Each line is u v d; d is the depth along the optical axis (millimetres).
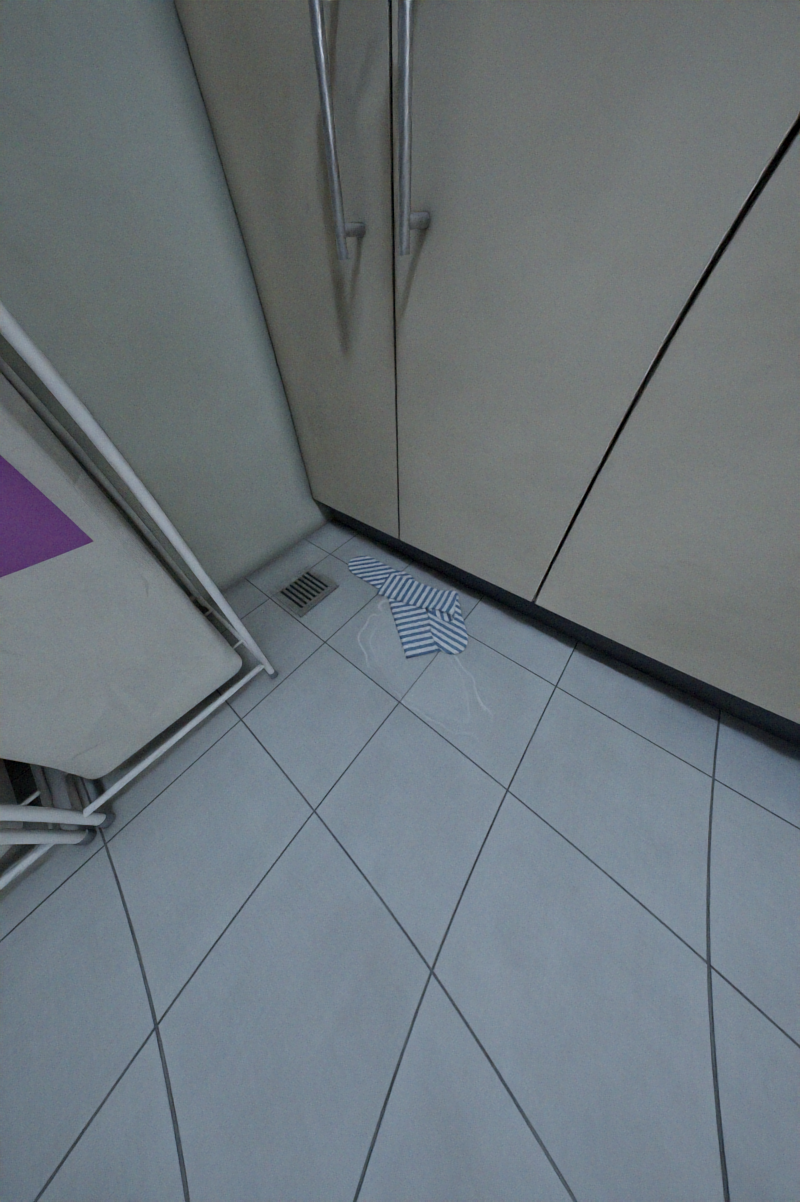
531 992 335
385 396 490
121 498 503
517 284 317
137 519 530
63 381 236
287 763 483
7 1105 332
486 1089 308
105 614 344
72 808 422
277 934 368
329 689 562
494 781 451
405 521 636
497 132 280
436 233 337
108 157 398
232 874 403
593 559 425
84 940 383
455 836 412
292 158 394
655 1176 291
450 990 337
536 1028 324
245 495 685
